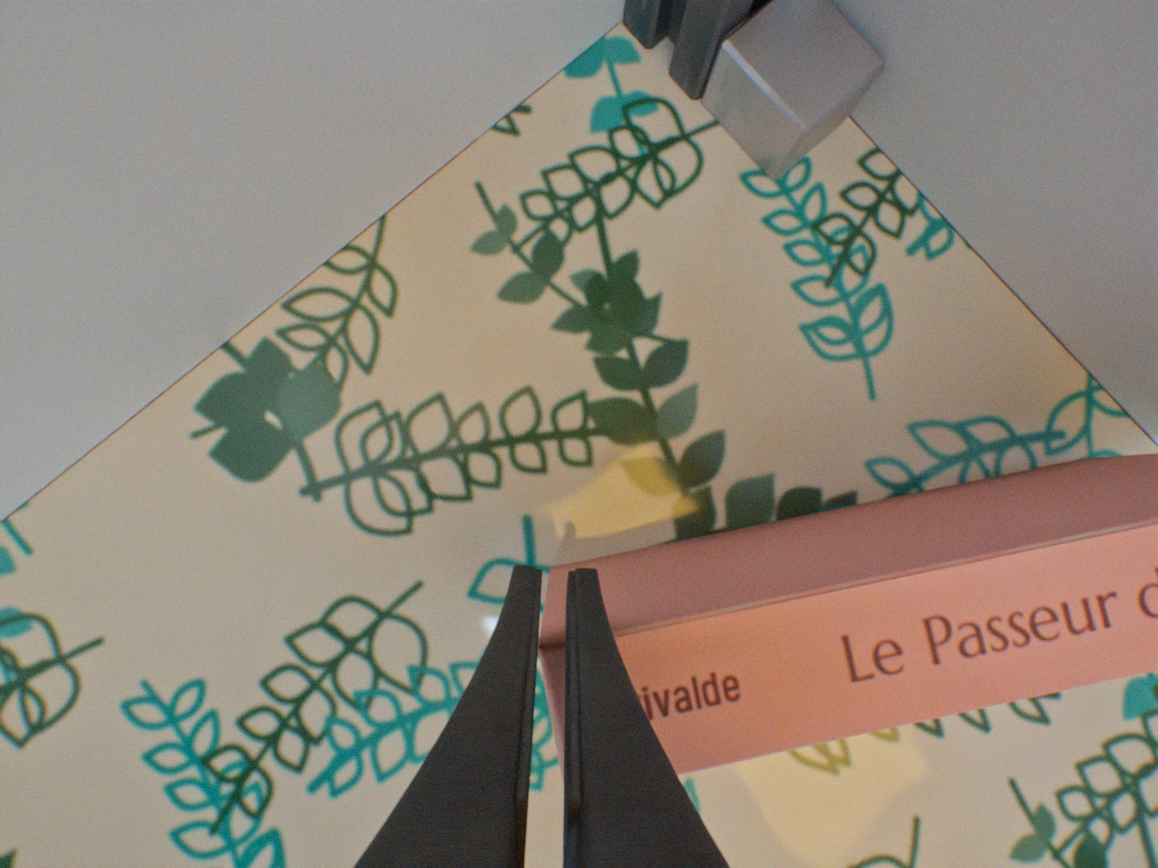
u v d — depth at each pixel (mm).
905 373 255
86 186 153
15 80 124
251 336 247
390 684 238
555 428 248
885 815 241
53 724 232
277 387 246
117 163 153
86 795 231
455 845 67
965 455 253
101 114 141
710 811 238
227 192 185
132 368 219
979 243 256
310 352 247
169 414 243
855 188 261
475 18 200
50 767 231
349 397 246
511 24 215
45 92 130
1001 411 256
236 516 241
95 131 143
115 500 240
